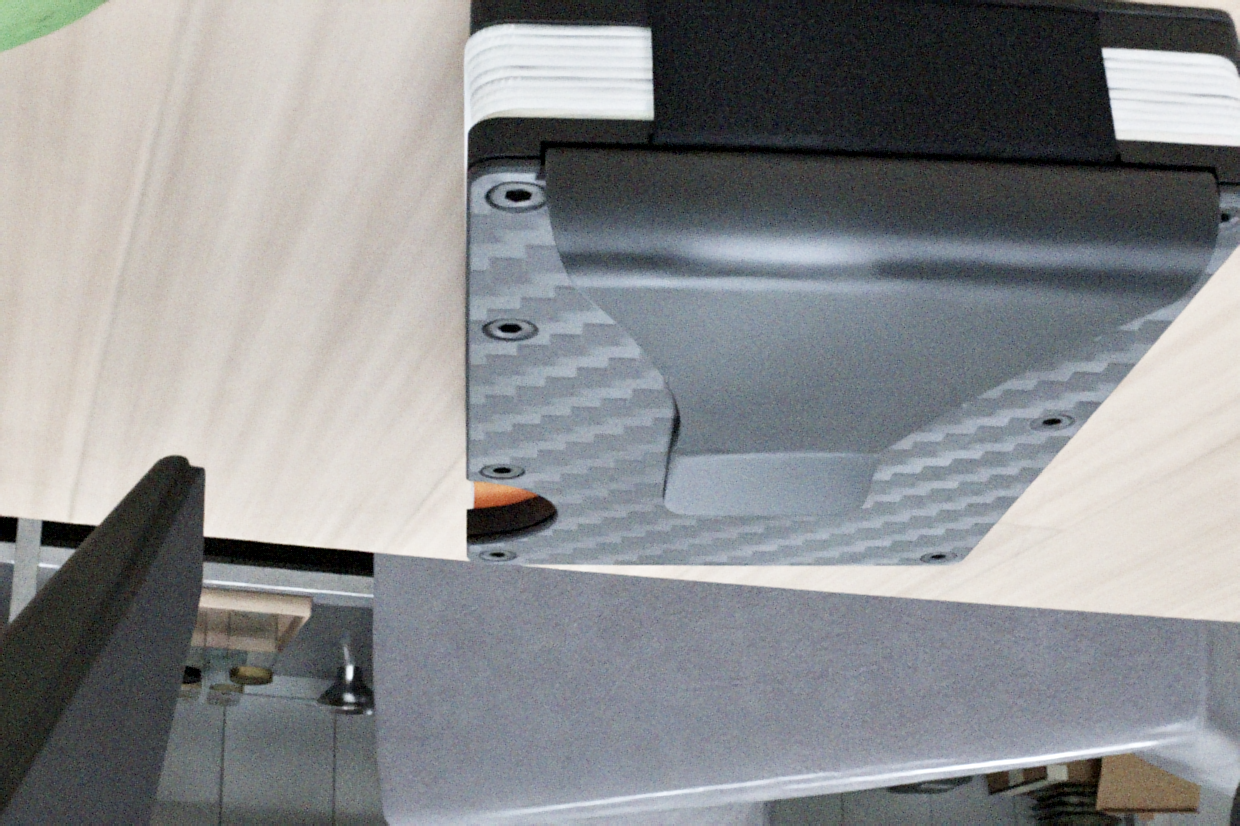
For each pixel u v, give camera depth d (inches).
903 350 4.83
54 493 8.38
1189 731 45.11
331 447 7.83
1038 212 4.37
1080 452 8.03
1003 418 5.93
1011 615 48.03
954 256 4.38
